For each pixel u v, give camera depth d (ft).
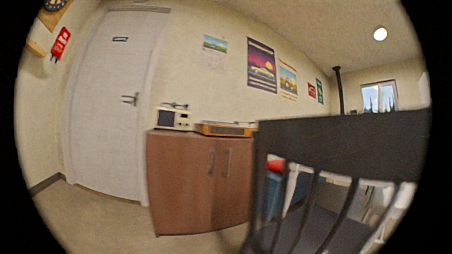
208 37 3.697
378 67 3.394
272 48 5.017
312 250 0.421
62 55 1.099
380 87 3.594
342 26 2.986
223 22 4.003
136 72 2.899
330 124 0.371
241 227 2.286
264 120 0.907
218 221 2.028
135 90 2.885
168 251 1.170
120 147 2.584
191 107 3.369
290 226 0.950
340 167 0.287
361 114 0.240
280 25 4.775
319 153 0.399
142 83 2.979
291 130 0.598
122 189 2.405
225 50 3.931
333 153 0.334
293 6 3.341
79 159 1.783
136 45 2.870
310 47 5.714
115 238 0.838
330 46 4.837
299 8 3.321
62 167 1.158
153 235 1.493
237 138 2.476
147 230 1.577
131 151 2.724
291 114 5.196
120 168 2.499
